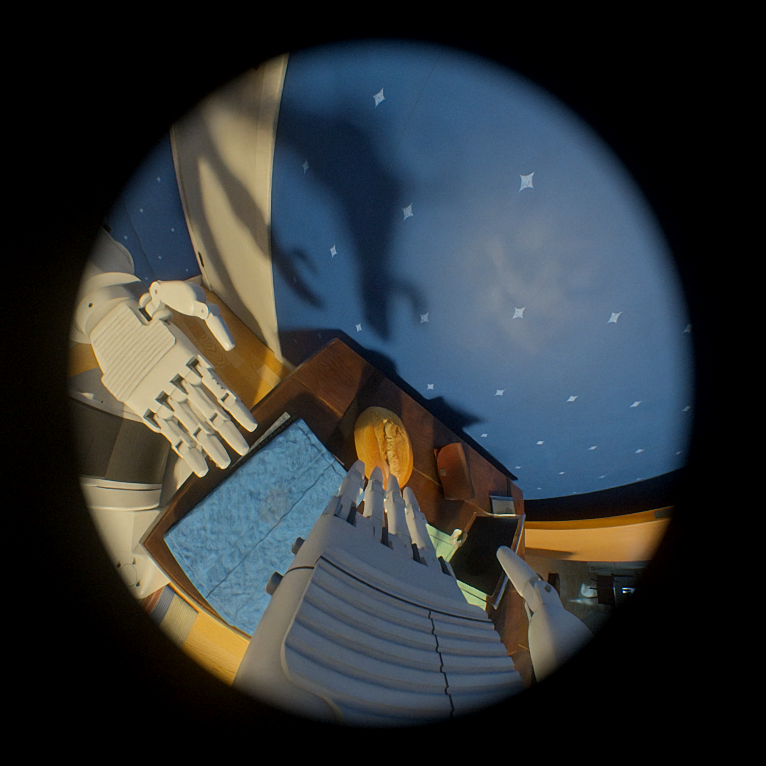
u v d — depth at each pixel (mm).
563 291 140
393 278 266
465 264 198
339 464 209
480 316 236
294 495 160
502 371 274
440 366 344
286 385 249
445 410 428
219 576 73
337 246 264
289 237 285
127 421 94
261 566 101
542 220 108
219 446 89
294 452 189
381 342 381
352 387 314
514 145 69
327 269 309
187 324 537
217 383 97
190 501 102
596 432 207
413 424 340
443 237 187
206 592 56
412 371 394
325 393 278
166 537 60
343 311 370
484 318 234
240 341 680
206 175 192
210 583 64
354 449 252
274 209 243
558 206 86
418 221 186
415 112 81
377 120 98
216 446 87
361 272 284
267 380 670
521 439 351
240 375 608
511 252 154
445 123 82
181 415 76
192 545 74
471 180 120
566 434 261
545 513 559
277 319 531
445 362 331
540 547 474
